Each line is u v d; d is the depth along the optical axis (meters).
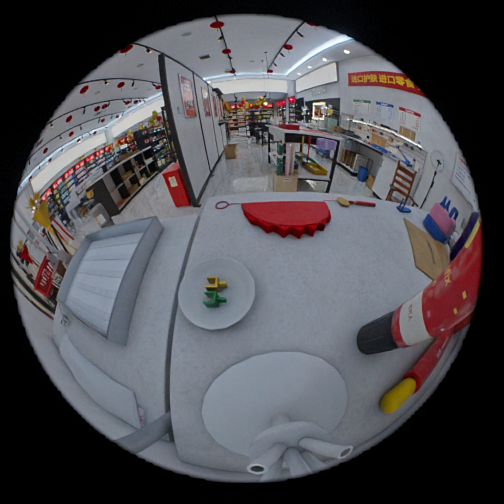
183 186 1.595
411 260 0.180
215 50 1.053
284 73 3.011
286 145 1.193
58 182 1.884
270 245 0.239
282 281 0.196
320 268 0.202
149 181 2.950
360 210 0.292
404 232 0.233
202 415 0.079
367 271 0.187
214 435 0.057
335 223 0.264
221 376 0.115
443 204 0.131
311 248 0.228
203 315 0.162
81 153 2.922
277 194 0.343
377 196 1.778
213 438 0.056
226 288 0.190
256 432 0.060
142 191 2.579
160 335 0.193
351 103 1.670
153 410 0.093
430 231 0.211
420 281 0.144
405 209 0.288
